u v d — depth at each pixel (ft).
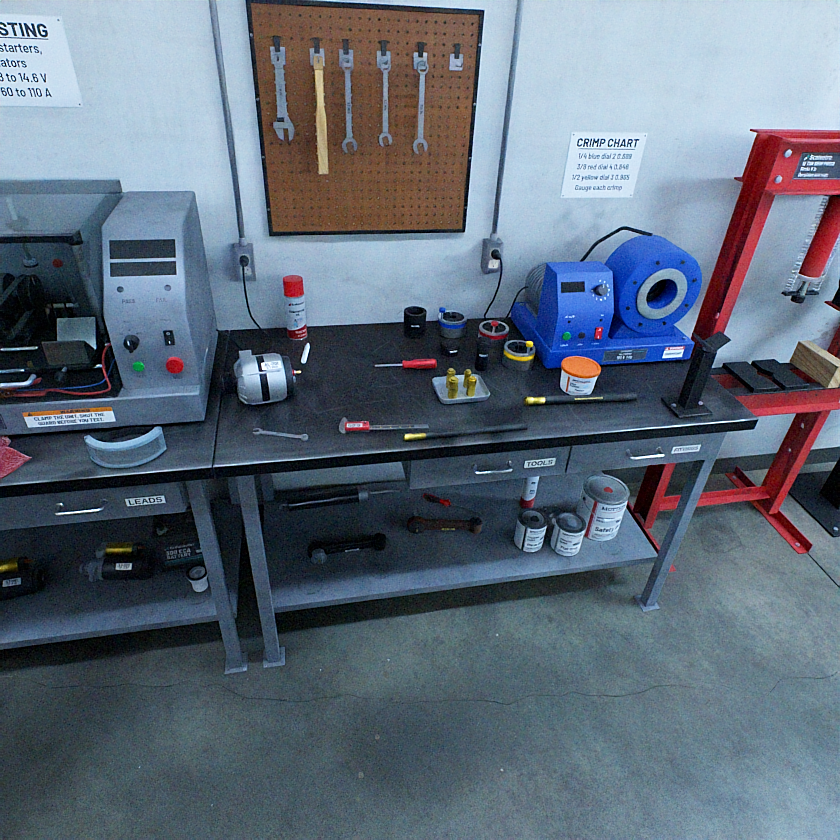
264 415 5.327
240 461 4.800
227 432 5.101
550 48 5.661
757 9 5.826
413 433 5.216
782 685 6.678
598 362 6.246
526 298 7.142
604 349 6.165
